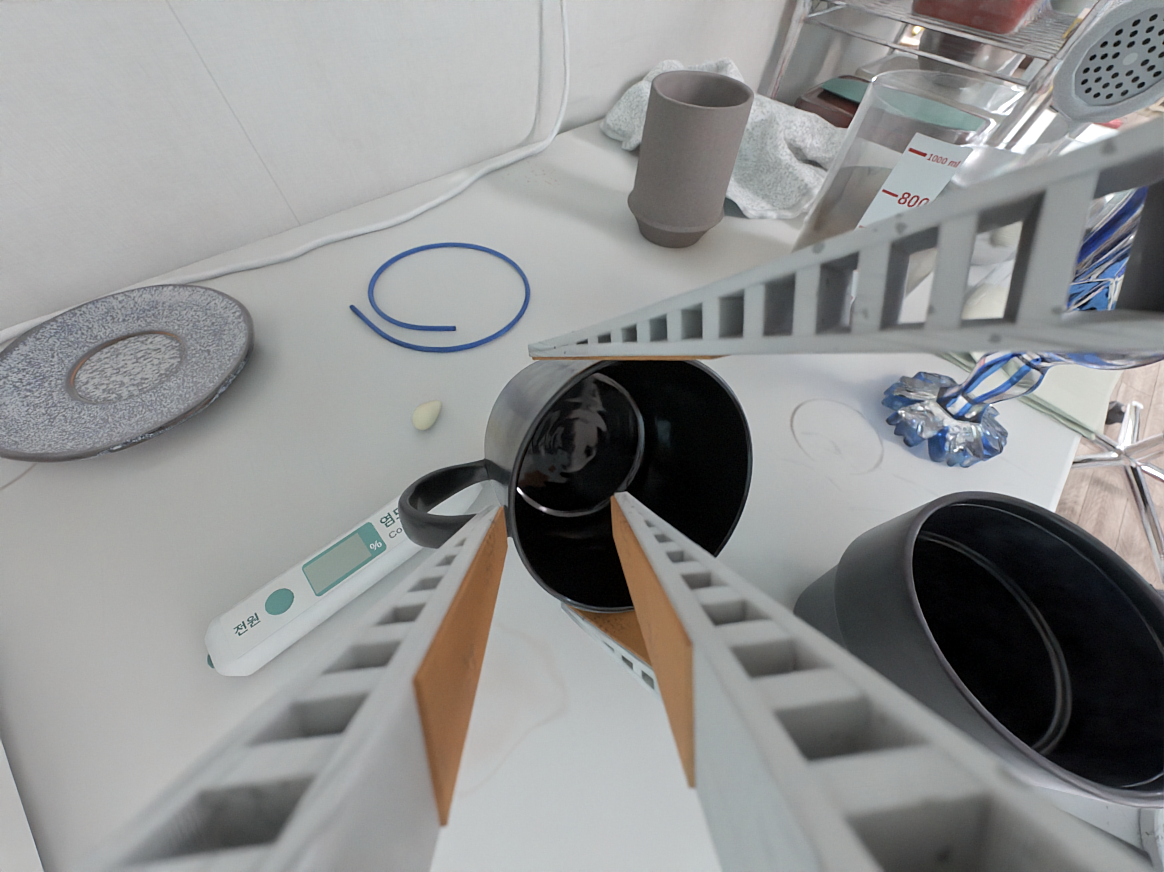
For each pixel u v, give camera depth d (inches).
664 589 2.24
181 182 11.83
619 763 6.58
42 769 6.16
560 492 7.63
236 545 8.10
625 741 6.74
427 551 8.25
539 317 12.20
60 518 8.20
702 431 6.36
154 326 10.53
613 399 7.62
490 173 16.74
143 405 9.18
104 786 6.09
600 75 19.44
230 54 10.96
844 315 3.01
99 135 10.28
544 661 7.30
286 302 11.94
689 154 11.61
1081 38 12.35
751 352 2.78
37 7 8.67
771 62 28.46
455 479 6.48
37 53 9.00
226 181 12.50
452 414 10.11
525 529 5.95
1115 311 2.14
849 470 9.87
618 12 18.05
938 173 8.69
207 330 10.50
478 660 2.63
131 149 10.79
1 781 5.51
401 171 15.87
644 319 3.41
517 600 7.84
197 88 10.93
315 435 9.57
